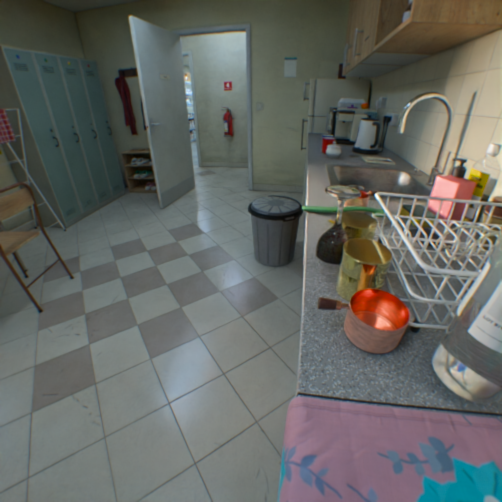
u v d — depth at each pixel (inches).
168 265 83.97
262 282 76.23
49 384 46.61
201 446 38.48
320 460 8.95
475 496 7.63
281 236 76.61
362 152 63.19
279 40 109.00
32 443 37.35
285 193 144.56
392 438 9.49
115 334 58.53
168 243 96.63
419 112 51.28
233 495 32.83
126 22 114.57
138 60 92.82
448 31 30.50
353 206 27.85
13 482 32.65
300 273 79.84
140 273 80.07
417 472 8.40
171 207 128.42
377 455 9.00
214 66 165.19
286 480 8.61
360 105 86.69
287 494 8.17
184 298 70.16
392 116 64.41
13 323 60.25
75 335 57.75
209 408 44.08
